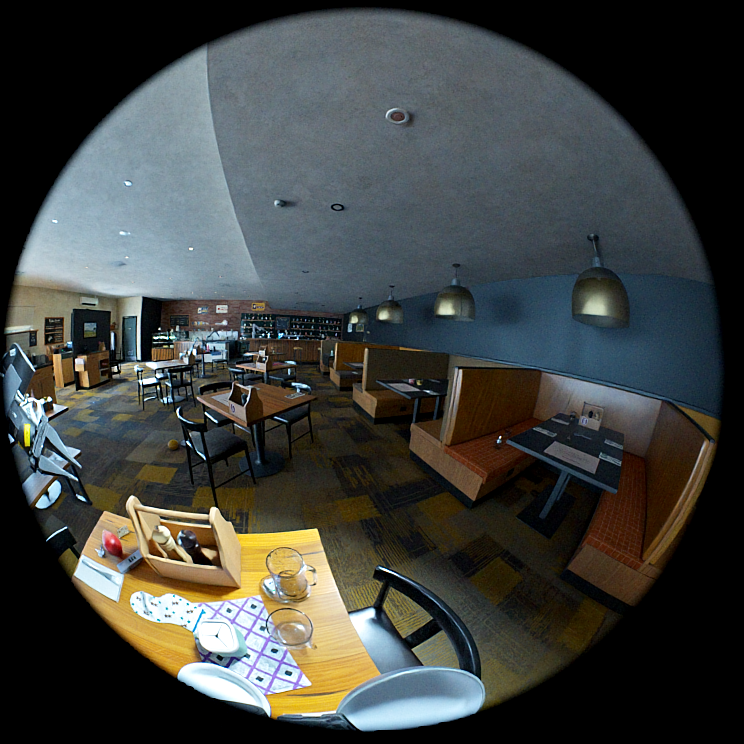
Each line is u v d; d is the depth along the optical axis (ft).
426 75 0.859
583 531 2.544
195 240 8.356
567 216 2.999
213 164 3.405
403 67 0.768
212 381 15.737
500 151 2.096
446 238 6.665
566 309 6.612
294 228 6.679
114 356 17.436
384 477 6.384
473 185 3.462
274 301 25.394
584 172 1.346
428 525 4.285
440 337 15.155
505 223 4.646
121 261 7.232
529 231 4.556
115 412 6.310
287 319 34.558
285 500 4.845
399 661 0.650
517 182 2.780
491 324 10.907
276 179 3.740
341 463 7.042
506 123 1.345
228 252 11.072
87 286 7.926
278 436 8.447
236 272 15.784
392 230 6.689
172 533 1.048
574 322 6.301
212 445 4.386
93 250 4.056
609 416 4.479
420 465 7.020
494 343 10.768
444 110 1.543
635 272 2.930
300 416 7.393
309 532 1.761
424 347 16.962
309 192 4.491
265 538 1.558
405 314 19.547
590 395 5.424
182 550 1.000
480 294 11.501
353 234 7.253
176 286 17.648
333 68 0.821
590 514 2.971
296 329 35.523
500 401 6.460
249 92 0.972
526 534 3.332
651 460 1.820
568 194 2.253
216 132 1.645
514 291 9.249
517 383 6.803
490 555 3.036
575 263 5.066
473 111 1.370
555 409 6.993
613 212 1.682
